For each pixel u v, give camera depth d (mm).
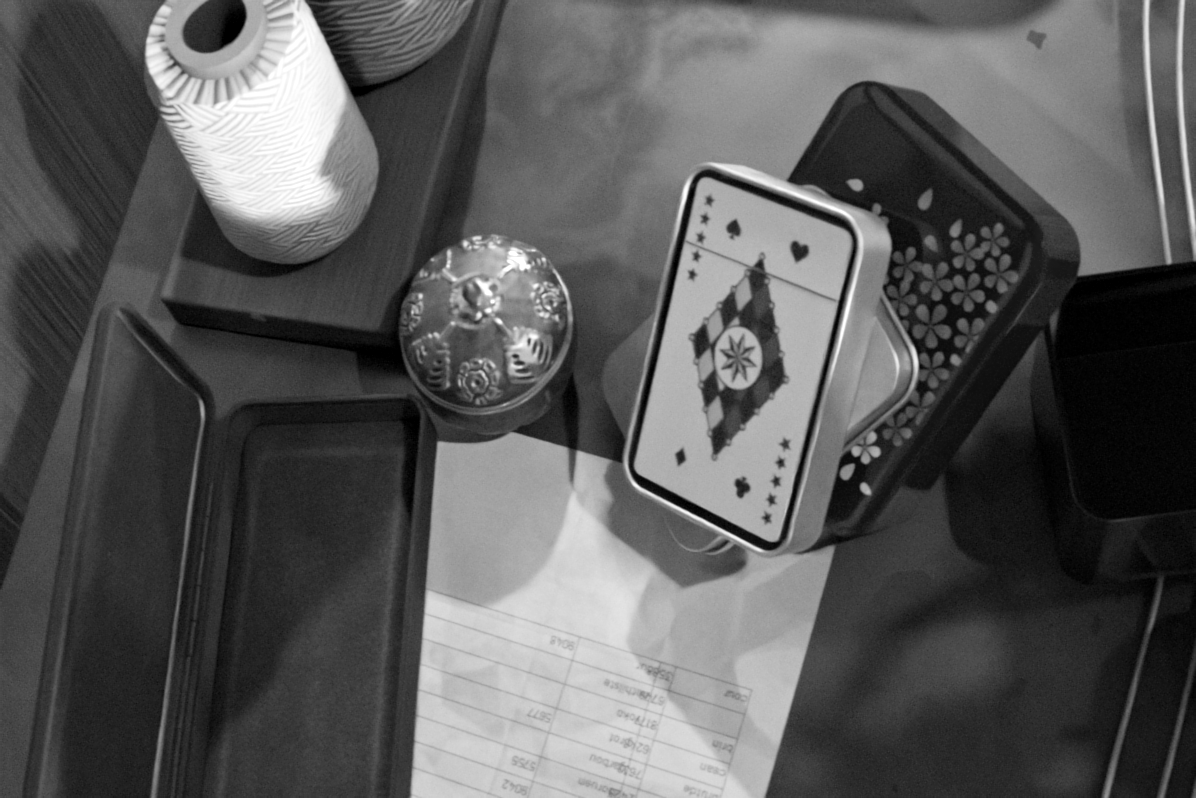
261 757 565
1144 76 624
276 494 602
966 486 576
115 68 866
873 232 511
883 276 519
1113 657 547
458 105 646
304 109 559
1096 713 541
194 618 577
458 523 598
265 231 595
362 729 564
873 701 553
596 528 590
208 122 546
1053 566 561
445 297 581
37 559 617
